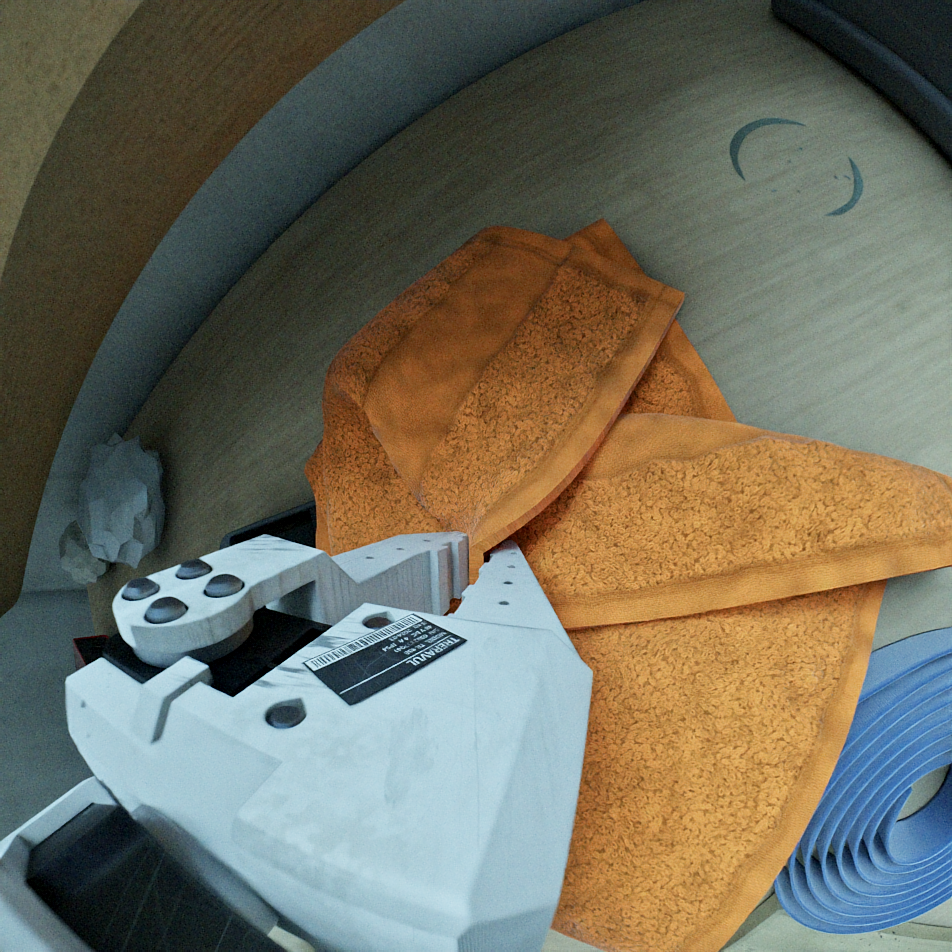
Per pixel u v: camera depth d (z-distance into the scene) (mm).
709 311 119
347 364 115
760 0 95
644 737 84
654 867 63
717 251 118
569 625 105
